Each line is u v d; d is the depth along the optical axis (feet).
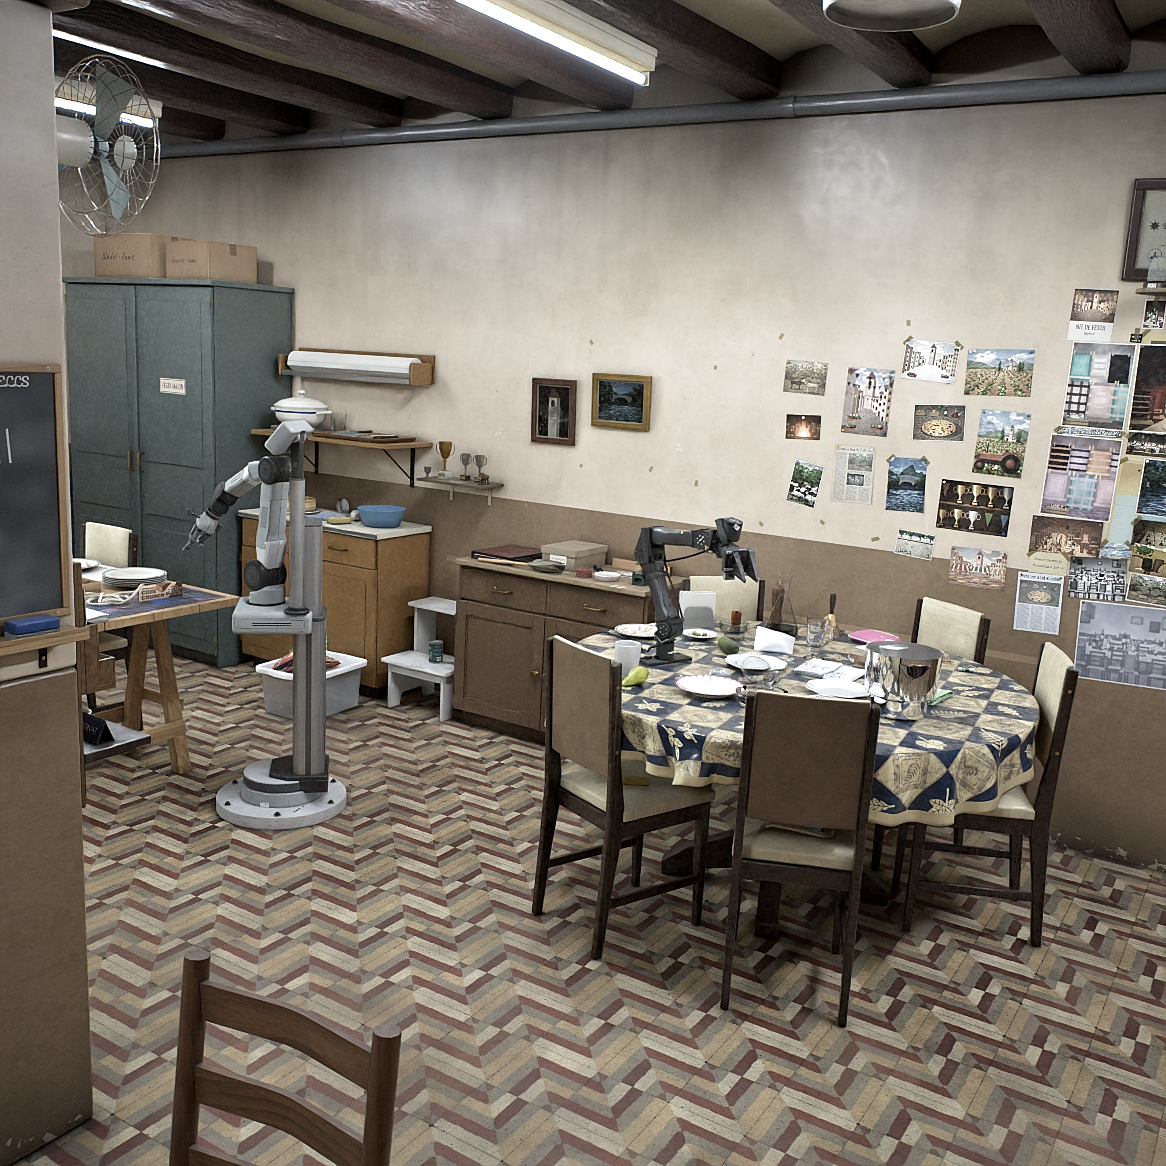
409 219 18.523
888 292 14.574
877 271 14.611
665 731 10.385
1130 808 13.893
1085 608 13.843
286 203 19.917
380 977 10.571
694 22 12.948
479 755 16.484
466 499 18.711
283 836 13.452
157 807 14.076
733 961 11.192
